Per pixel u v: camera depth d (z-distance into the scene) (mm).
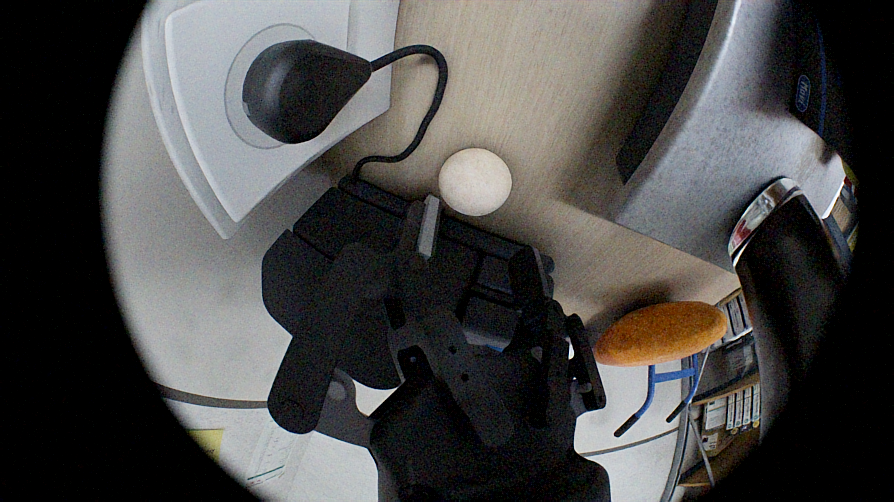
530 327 100
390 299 72
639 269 198
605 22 87
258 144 54
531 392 54
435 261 171
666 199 78
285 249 134
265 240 164
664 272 190
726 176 59
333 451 192
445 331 53
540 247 215
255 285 148
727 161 55
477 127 154
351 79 69
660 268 188
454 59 127
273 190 75
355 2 74
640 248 179
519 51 114
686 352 121
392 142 184
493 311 150
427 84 143
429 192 210
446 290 155
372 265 59
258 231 152
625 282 218
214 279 88
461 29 113
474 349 60
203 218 80
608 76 106
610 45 95
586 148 140
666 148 68
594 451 291
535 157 156
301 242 145
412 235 84
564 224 188
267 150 60
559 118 133
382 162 203
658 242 168
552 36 103
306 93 51
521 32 106
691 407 297
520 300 112
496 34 111
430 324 52
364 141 193
